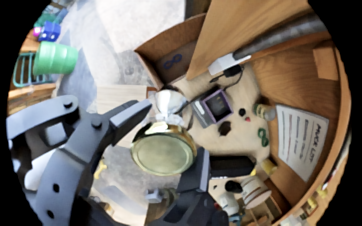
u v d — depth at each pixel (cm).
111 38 101.8
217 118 39.3
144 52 49.0
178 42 57.8
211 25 5.1
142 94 49.0
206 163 6.4
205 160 6.6
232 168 40.5
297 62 12.7
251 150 49.2
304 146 18.2
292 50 12.1
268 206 66.2
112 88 48.1
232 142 47.7
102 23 90.2
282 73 21.4
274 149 44.0
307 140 16.4
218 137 46.9
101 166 163.3
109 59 111.8
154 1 83.8
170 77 75.1
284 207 25.2
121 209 236.0
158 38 42.3
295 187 22.0
